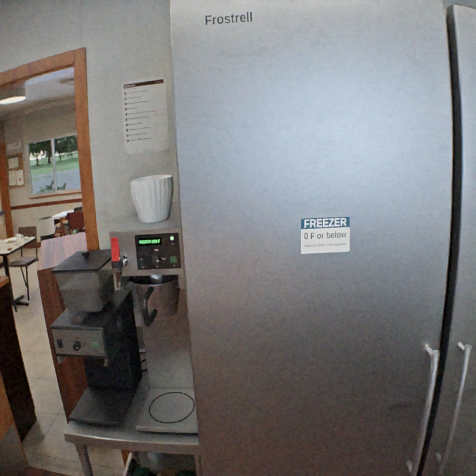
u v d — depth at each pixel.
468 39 0.754
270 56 0.799
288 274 0.900
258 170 0.853
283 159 0.845
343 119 0.820
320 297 0.908
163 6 1.509
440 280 0.886
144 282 1.287
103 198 1.698
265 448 1.007
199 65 0.810
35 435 2.473
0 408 1.964
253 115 0.828
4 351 2.319
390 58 0.783
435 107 0.799
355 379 0.951
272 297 0.913
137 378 1.497
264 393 0.969
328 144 0.834
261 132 0.835
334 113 0.818
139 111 1.608
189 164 0.857
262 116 0.828
